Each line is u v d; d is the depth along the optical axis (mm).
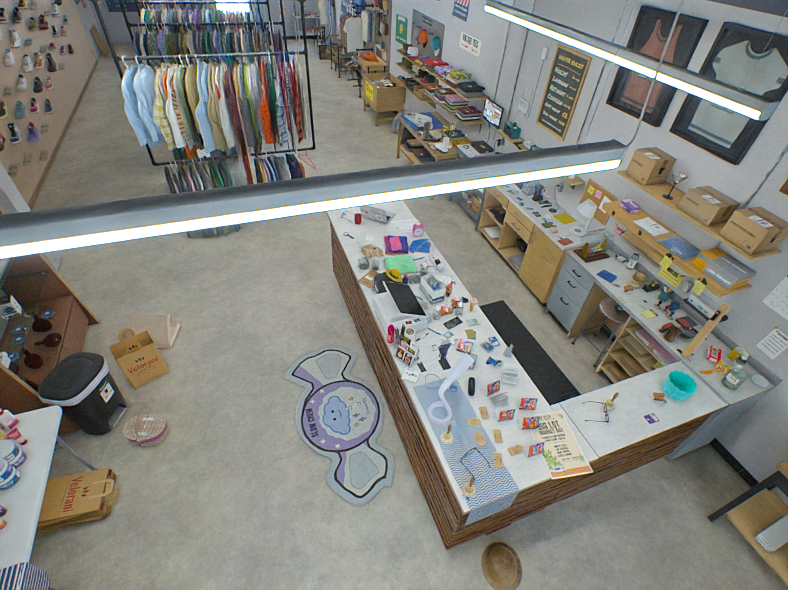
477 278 5254
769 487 3294
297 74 4747
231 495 3202
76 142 7343
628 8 3630
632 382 3087
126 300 4634
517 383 3022
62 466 3288
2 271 3273
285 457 3442
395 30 8278
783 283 2963
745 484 3496
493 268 5419
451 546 2861
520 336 4568
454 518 2597
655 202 3767
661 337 3441
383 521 3128
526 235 4867
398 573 2891
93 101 8747
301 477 3331
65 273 4895
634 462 3263
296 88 4660
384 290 3558
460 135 6511
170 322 4436
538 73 4814
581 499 3329
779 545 2938
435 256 4065
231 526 3046
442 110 7143
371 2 9109
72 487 3032
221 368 4047
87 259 5097
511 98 5359
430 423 2748
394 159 7564
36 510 2389
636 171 3585
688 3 3172
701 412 2931
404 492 3291
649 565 3015
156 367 3861
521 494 2634
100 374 3239
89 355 3309
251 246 5468
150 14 6101
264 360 4145
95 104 8636
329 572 2872
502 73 5426
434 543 3040
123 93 4112
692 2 3145
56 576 2768
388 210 4625
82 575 2780
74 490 3018
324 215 6100
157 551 2905
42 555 2850
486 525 2856
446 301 3609
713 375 3179
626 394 3006
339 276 4737
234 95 4555
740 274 3053
